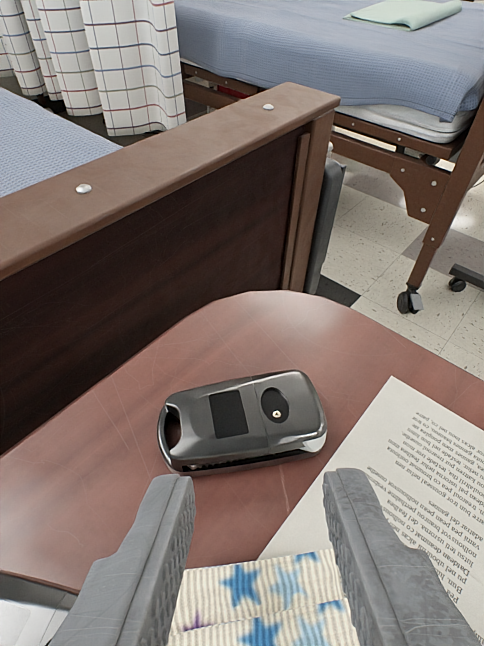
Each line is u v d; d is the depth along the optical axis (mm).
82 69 1392
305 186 357
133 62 1250
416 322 1319
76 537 147
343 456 169
